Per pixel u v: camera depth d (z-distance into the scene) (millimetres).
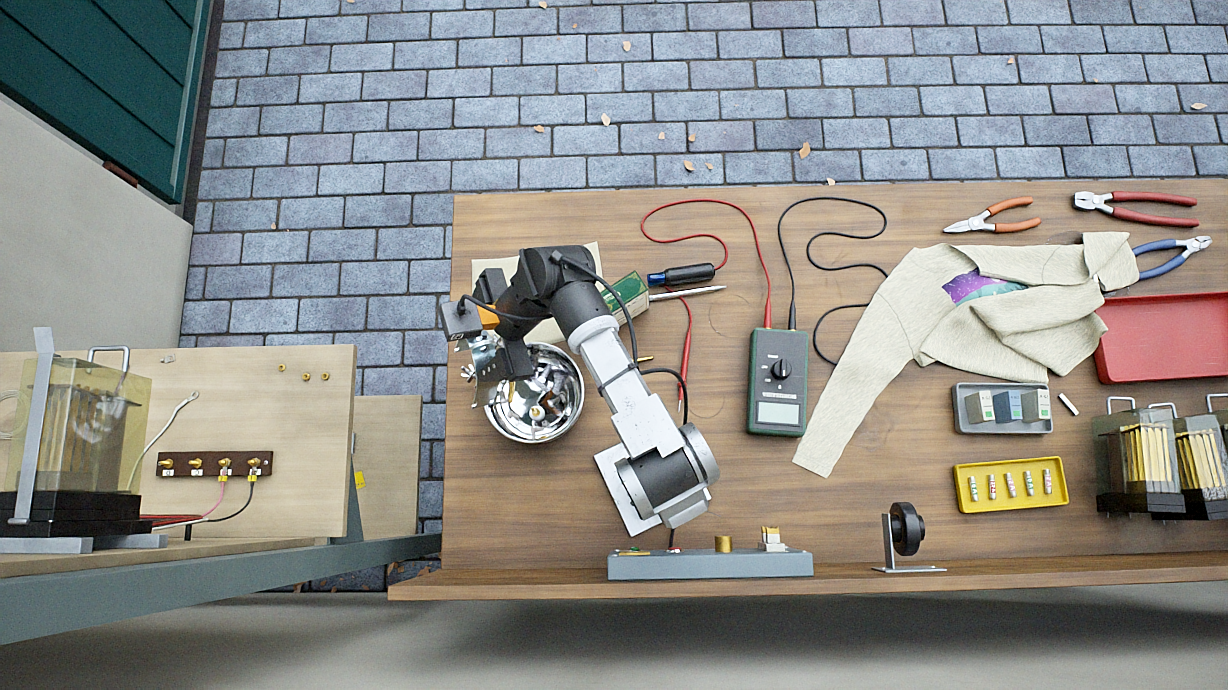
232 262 2110
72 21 1683
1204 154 2109
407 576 1898
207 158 2191
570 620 1373
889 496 1136
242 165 2183
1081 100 2159
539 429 1165
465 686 861
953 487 1136
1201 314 1184
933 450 1150
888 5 2250
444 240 2113
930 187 1251
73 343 1658
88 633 1237
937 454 1148
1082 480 1133
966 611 1360
